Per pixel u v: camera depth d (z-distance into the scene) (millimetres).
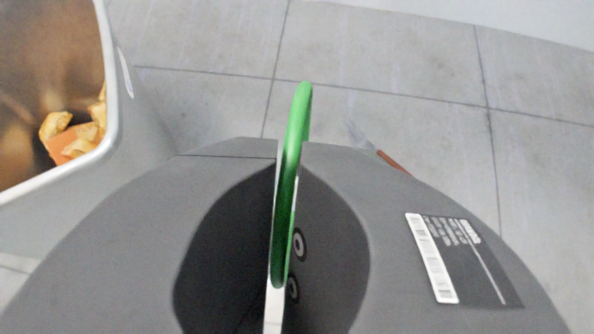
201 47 657
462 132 590
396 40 673
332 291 64
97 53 440
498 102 618
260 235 77
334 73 635
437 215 54
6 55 374
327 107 605
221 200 55
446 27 693
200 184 57
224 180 59
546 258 501
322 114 599
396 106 609
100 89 497
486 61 658
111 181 287
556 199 541
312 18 692
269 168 72
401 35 679
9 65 387
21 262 485
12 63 387
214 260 56
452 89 627
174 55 649
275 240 105
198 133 581
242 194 63
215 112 598
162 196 51
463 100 618
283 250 107
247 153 78
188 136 578
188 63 641
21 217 265
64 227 318
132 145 297
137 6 706
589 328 454
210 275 55
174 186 55
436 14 694
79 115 520
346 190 61
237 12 697
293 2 711
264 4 707
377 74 637
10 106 429
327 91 619
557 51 680
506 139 586
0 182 372
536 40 690
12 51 375
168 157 439
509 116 606
